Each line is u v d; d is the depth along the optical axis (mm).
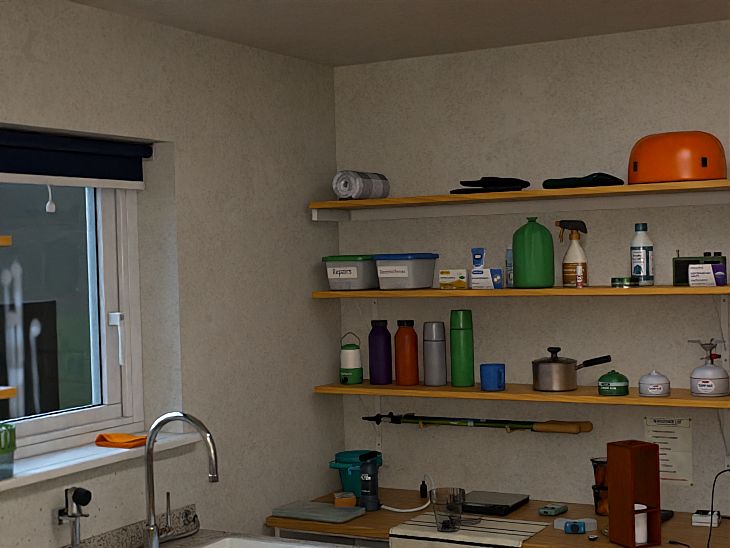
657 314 3601
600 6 3230
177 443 3249
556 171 3746
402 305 4031
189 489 3373
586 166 3697
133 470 3161
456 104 3910
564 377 3577
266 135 3755
